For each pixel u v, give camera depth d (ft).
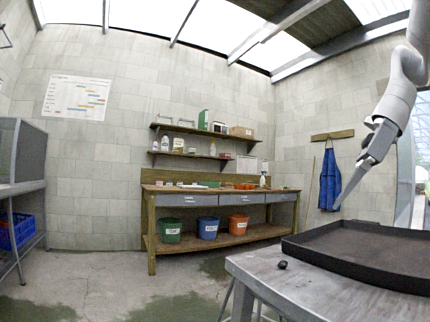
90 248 6.154
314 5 4.447
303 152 9.111
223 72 9.408
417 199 22.269
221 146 9.196
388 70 5.024
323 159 7.714
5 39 2.743
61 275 3.931
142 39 7.333
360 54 6.069
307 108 8.948
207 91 8.913
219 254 7.432
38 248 4.938
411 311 0.376
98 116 6.516
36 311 2.096
